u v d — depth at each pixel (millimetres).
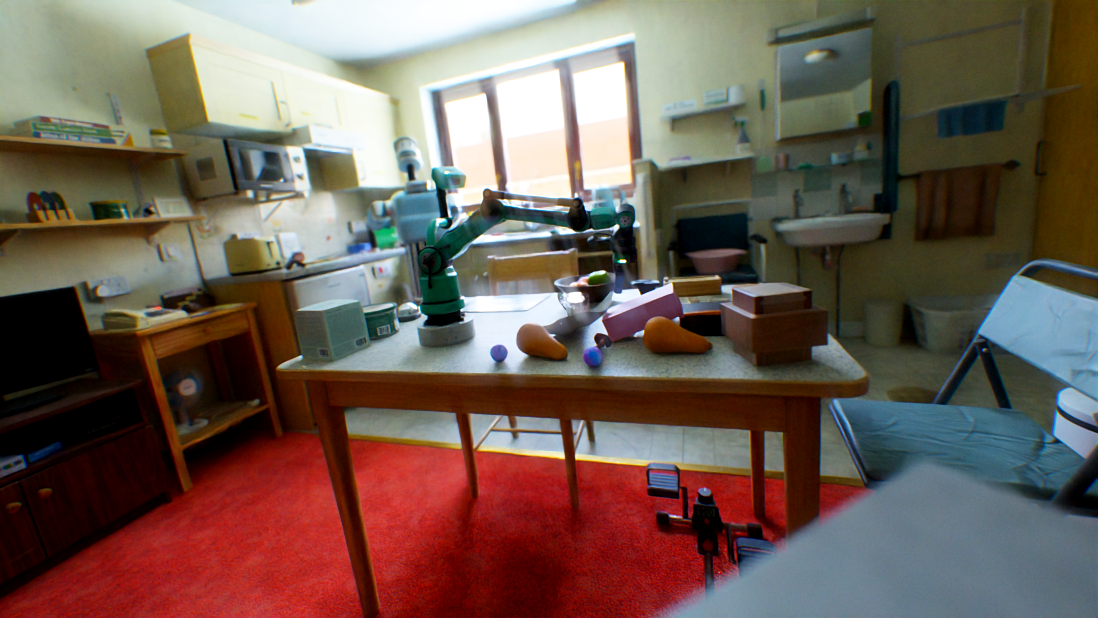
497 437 2070
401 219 2357
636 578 1211
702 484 1568
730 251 2728
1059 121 2217
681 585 1172
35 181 1812
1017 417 952
